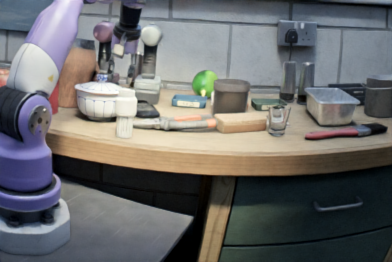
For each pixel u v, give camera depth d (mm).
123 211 528
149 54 963
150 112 773
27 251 357
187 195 1144
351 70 1055
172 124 667
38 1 1315
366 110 712
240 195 561
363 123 640
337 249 489
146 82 924
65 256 370
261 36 1146
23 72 433
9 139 402
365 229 479
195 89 993
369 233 474
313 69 905
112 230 459
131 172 1196
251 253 537
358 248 474
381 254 450
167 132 665
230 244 550
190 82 1185
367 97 718
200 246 587
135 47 797
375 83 691
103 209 530
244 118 677
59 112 757
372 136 536
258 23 1155
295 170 503
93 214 508
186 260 998
